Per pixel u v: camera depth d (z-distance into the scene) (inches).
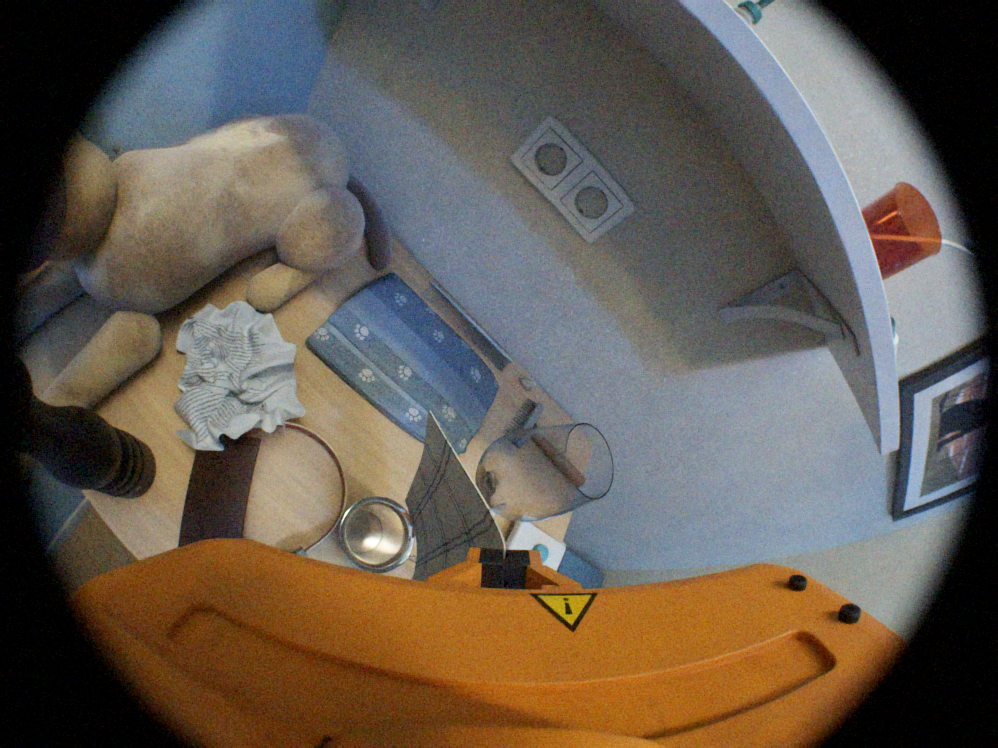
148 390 8.01
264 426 9.22
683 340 15.71
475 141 13.51
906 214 5.82
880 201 6.42
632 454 23.09
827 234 5.09
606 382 19.91
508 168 13.90
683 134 9.66
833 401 12.74
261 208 9.55
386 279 16.49
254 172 8.60
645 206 12.44
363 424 13.71
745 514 21.73
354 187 15.70
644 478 24.30
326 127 10.99
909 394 8.87
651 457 22.41
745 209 10.32
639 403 19.77
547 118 11.32
